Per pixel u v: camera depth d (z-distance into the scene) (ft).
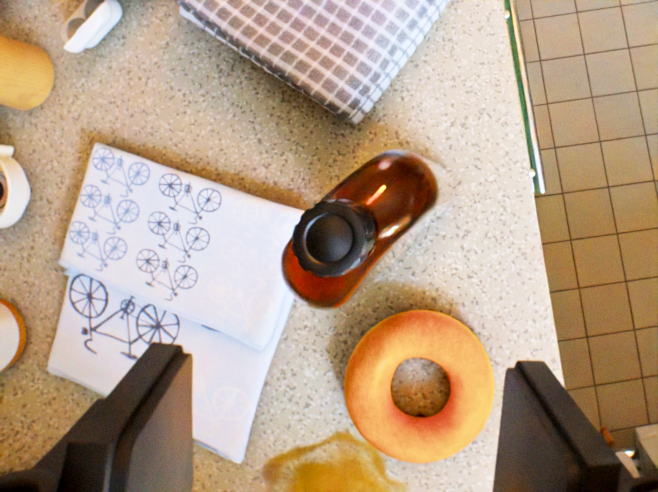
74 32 1.523
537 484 0.298
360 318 1.467
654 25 4.606
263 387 1.443
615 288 4.304
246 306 1.425
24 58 1.447
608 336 4.252
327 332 1.463
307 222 0.819
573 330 4.262
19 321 1.439
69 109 1.560
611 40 4.592
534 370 0.363
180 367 0.317
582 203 4.401
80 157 1.539
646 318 4.268
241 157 1.534
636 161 4.444
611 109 4.508
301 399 1.438
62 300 1.478
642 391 4.188
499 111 1.543
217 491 1.398
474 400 1.337
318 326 1.466
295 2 1.366
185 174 1.476
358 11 1.357
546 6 4.643
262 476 1.406
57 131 1.551
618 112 4.504
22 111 1.561
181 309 1.426
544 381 0.348
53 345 1.432
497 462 0.374
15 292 1.482
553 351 1.449
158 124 1.550
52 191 1.525
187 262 1.451
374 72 1.360
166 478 0.281
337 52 1.345
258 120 1.548
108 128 1.550
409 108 1.548
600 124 4.491
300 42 1.341
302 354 1.455
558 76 4.554
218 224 1.456
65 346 1.430
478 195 1.510
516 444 0.341
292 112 1.550
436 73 1.562
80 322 1.443
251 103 1.556
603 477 0.260
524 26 4.620
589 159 4.451
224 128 1.546
